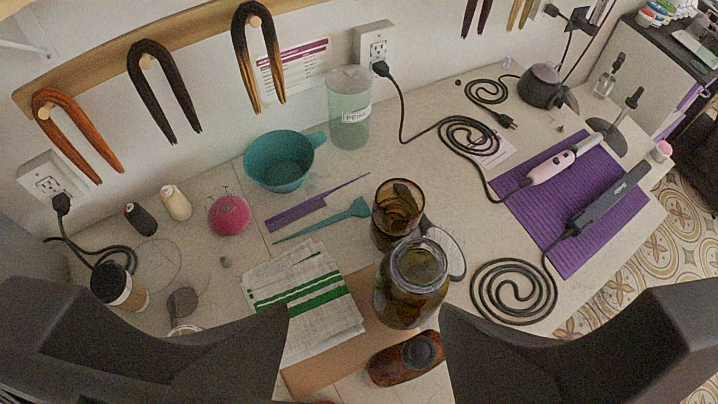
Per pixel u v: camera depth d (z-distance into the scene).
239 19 0.403
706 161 1.373
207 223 0.600
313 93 0.657
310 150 0.618
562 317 0.501
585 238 0.575
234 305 0.521
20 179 0.406
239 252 0.571
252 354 0.100
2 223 0.381
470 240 0.581
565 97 1.014
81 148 0.471
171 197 0.546
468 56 0.792
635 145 0.953
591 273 0.540
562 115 0.757
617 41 1.043
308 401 0.446
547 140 0.710
